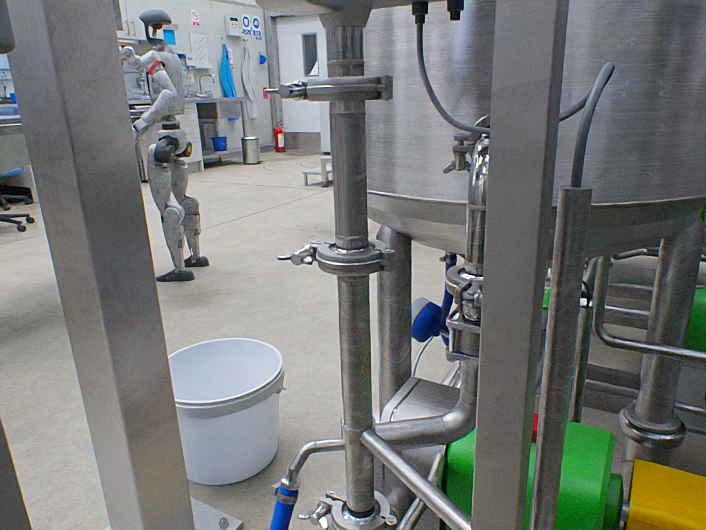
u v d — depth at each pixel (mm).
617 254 997
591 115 294
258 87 8471
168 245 2699
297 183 5663
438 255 3047
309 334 2101
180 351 1435
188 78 7201
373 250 448
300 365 1863
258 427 1290
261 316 2287
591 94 298
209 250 3296
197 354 1472
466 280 471
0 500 344
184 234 2728
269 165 7178
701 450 1368
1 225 4160
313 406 1617
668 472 577
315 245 472
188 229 2912
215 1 7462
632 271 2685
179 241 2692
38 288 2722
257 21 8252
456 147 571
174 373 1420
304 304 2402
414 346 1974
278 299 2471
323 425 1522
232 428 1243
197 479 1303
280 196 4970
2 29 259
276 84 8664
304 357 1919
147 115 2421
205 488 1292
